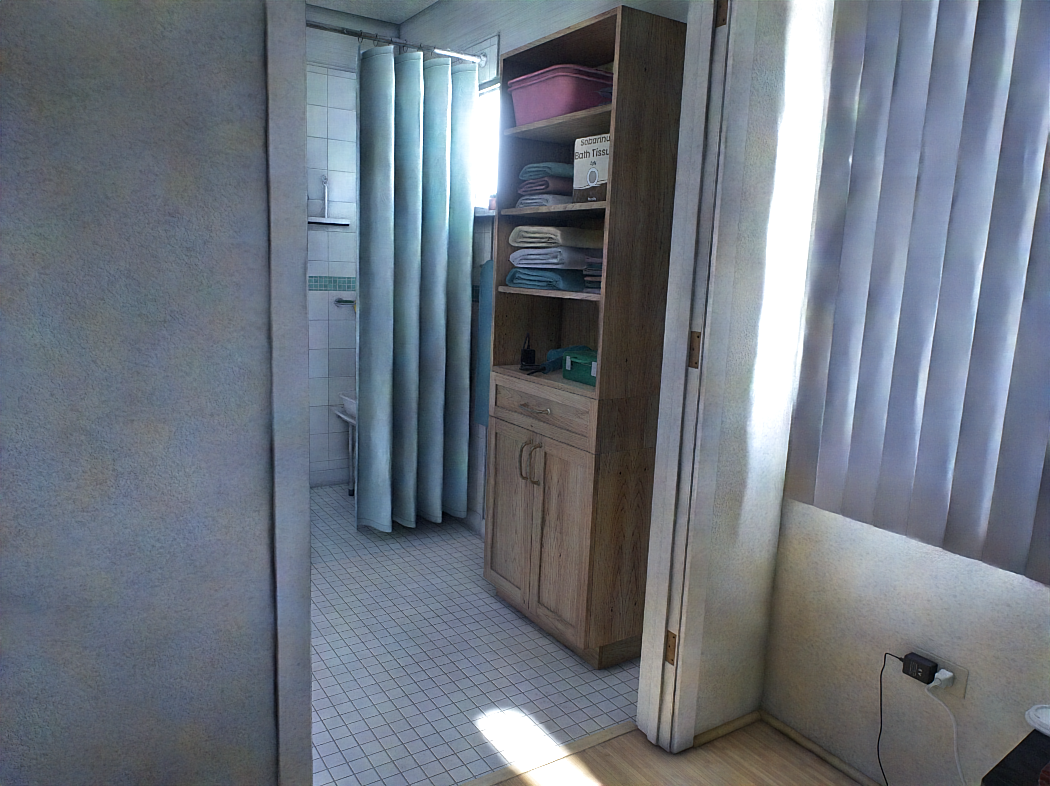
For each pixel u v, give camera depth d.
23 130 1.006
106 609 1.161
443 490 3.493
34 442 1.073
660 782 1.836
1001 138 1.435
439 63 3.040
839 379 1.756
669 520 1.876
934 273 1.560
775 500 2.012
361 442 3.232
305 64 1.172
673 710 1.929
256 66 1.147
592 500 2.210
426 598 2.789
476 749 1.933
